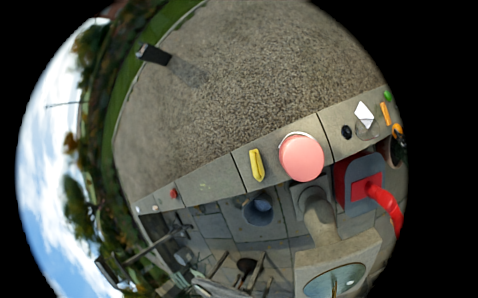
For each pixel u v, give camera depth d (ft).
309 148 0.925
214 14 2.125
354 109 0.723
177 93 4.364
